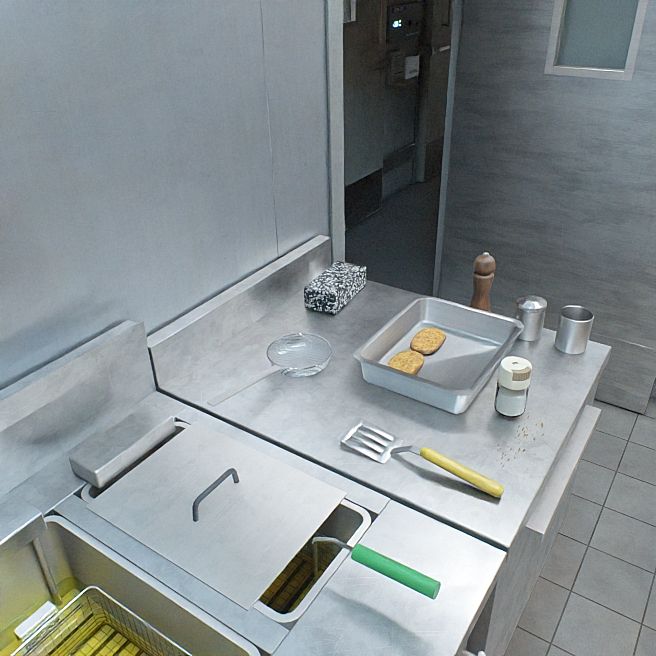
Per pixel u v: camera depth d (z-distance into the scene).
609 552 2.014
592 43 2.234
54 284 1.091
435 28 4.628
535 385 1.294
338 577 0.909
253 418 1.223
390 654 0.808
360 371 1.351
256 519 1.001
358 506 1.025
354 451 1.136
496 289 2.713
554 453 1.121
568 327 1.362
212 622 0.854
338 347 1.434
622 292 2.413
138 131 1.151
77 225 1.097
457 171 2.572
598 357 1.377
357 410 1.237
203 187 1.330
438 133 5.170
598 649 1.739
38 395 1.029
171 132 1.217
